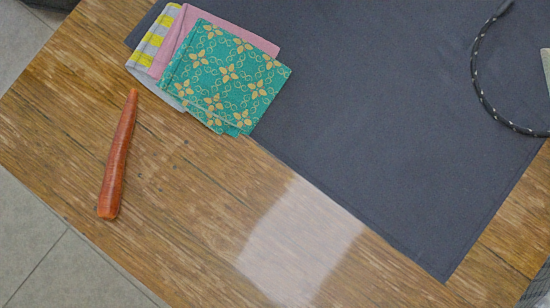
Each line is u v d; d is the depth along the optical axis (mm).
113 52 1150
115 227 1096
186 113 1124
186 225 1092
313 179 1094
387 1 1141
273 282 1069
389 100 1110
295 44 1135
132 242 1091
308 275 1068
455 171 1085
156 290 1075
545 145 1085
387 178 1088
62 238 1838
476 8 1131
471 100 1104
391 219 1076
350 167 1094
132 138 1121
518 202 1071
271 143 1107
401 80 1115
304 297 1062
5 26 1959
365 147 1099
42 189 1114
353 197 1086
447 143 1093
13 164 1124
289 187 1094
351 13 1140
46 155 1124
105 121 1129
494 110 1091
